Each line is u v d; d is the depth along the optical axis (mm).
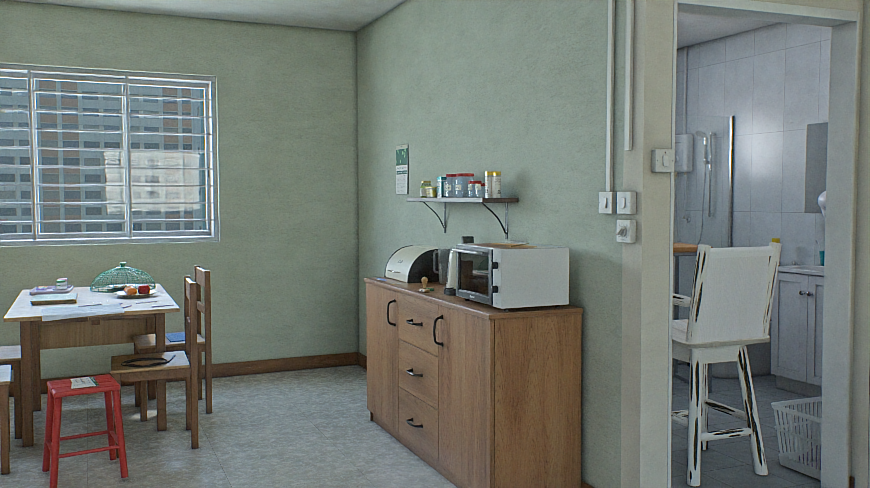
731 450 4198
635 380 3113
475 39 4314
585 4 3365
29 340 4280
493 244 3584
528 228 3839
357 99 6208
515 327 3292
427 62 4924
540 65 3705
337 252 6218
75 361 5526
